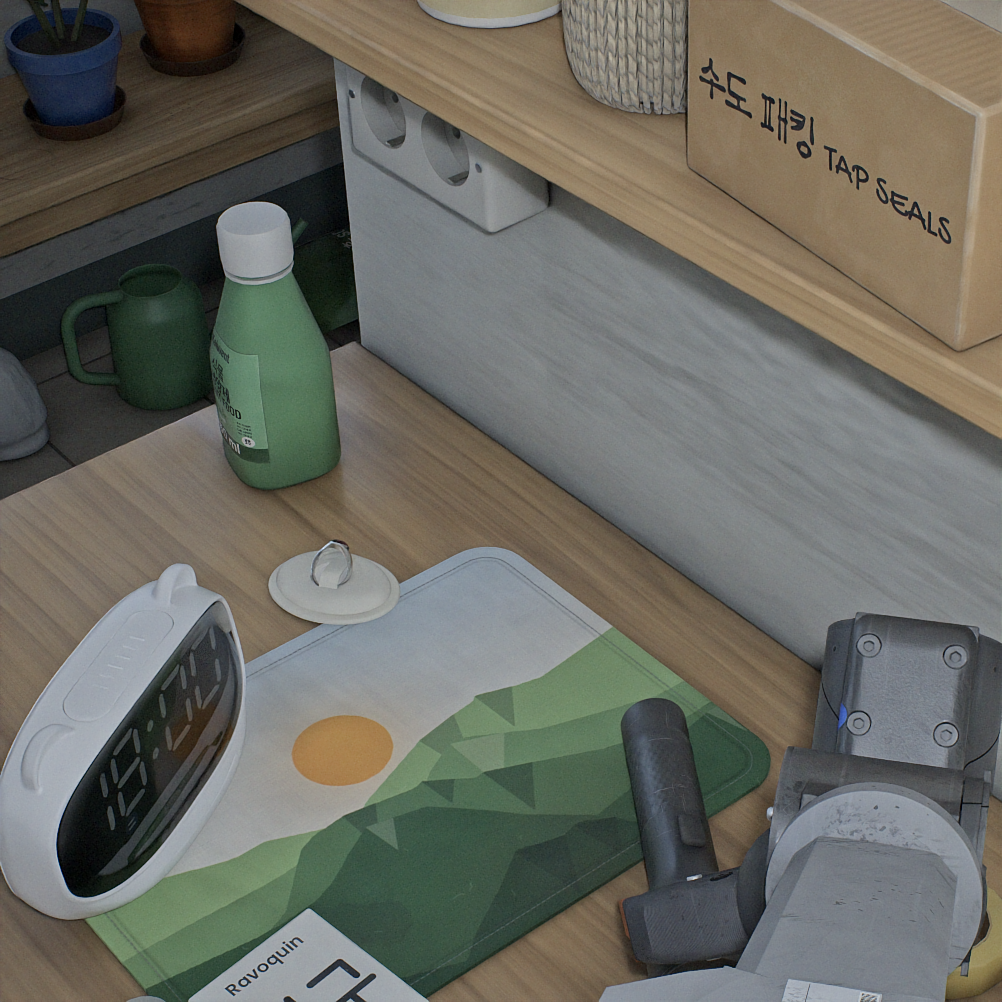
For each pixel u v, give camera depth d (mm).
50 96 2439
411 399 1239
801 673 1040
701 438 1052
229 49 2615
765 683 1036
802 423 982
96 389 2785
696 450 1060
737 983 406
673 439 1072
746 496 1042
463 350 1204
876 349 706
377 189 1208
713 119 760
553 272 1098
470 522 1145
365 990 816
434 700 1032
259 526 1150
